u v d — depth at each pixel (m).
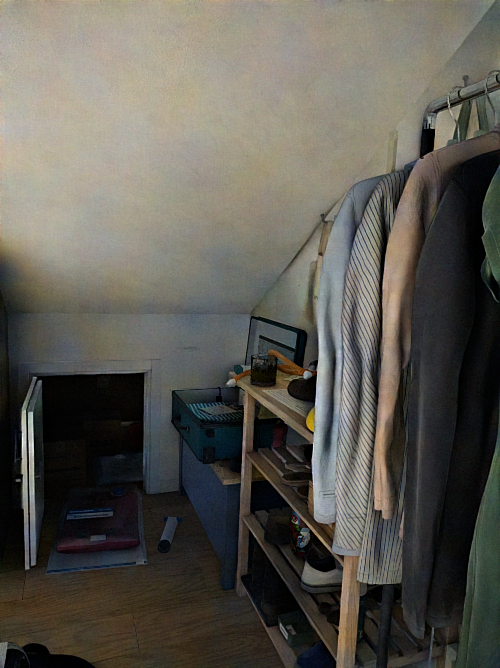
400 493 0.872
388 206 0.788
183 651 1.669
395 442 0.766
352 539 0.860
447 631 1.298
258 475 1.960
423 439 0.656
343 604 1.190
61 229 1.817
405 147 1.502
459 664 0.650
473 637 0.618
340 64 1.297
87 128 1.387
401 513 0.880
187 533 2.385
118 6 1.079
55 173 1.539
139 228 1.876
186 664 1.616
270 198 1.806
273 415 1.914
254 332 2.626
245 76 1.293
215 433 2.042
